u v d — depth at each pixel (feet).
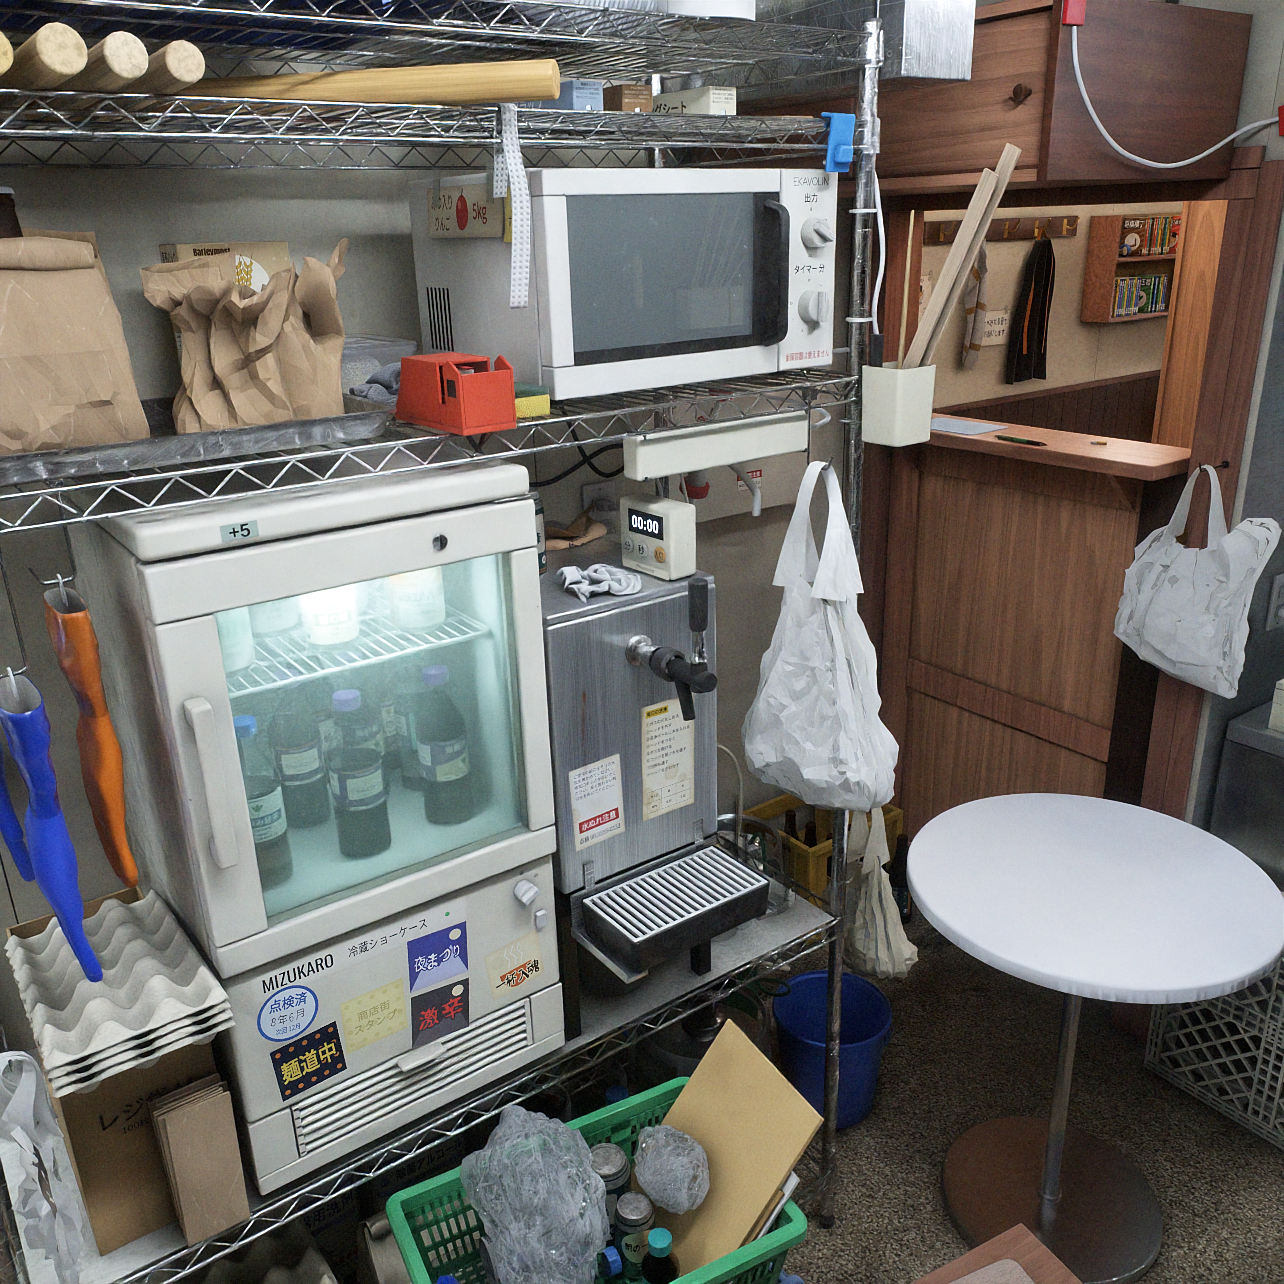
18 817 5.241
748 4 4.257
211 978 3.989
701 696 5.139
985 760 9.337
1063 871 6.344
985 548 8.839
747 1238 4.671
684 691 4.599
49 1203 3.736
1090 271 17.665
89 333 3.508
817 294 4.932
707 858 5.291
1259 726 7.510
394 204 5.498
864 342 5.134
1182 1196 7.168
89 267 3.571
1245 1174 7.318
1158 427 10.656
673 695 5.036
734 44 4.757
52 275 3.492
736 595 9.355
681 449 4.737
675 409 8.022
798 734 5.385
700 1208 4.883
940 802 9.865
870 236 4.982
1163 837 6.656
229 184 5.043
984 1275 5.463
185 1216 4.251
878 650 9.964
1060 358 17.989
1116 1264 6.615
